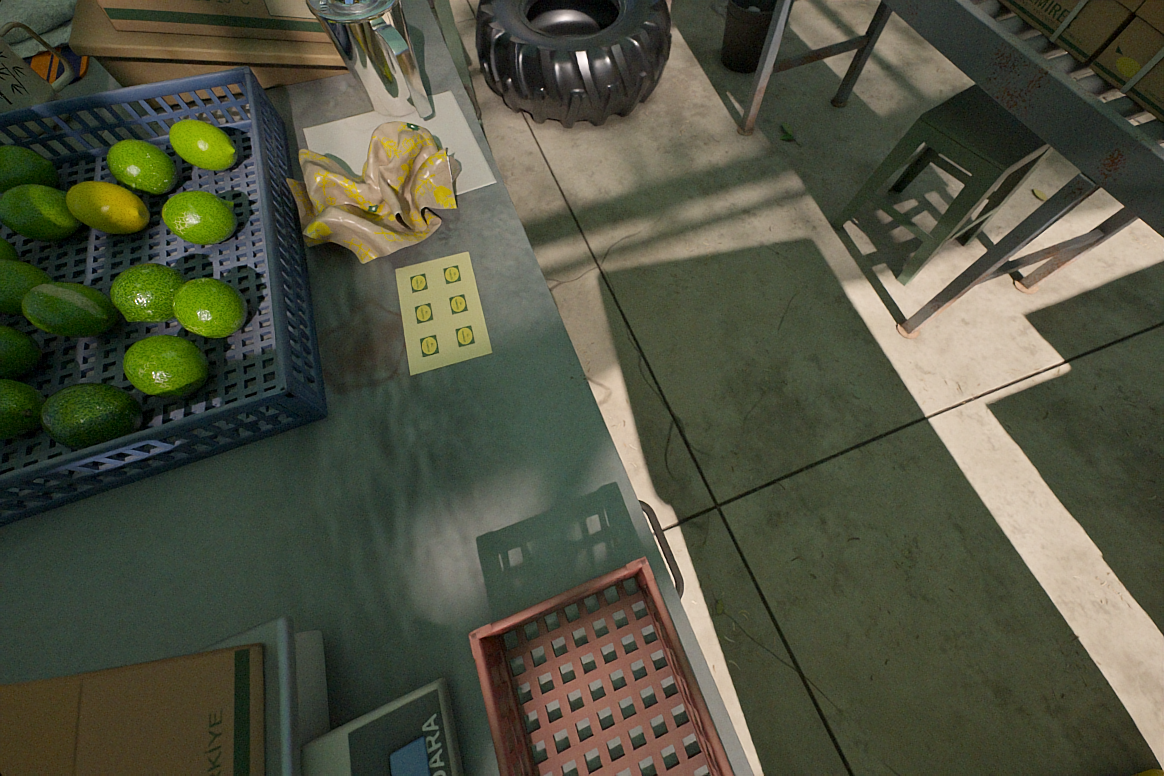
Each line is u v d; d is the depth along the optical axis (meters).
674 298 1.505
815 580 1.129
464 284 0.521
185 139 0.549
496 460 0.431
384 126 0.527
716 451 1.276
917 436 1.291
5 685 0.176
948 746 0.993
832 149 1.816
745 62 1.994
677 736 0.335
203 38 0.617
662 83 2.013
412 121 0.649
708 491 1.232
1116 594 1.119
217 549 0.399
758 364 1.395
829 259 1.572
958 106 1.267
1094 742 0.998
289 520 0.409
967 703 1.024
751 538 1.173
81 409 0.395
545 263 1.573
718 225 1.645
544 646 0.360
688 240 1.614
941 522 1.189
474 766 0.332
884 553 1.156
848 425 1.306
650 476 1.246
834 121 1.889
